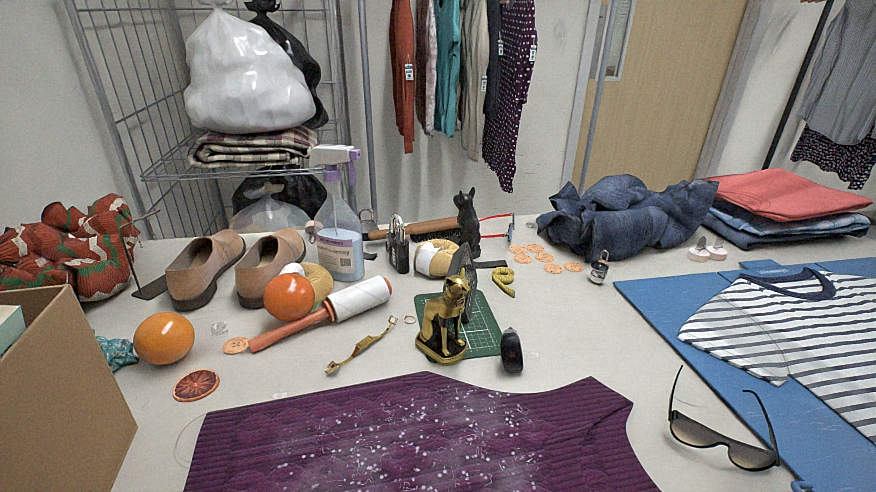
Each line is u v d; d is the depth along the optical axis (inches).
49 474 15.52
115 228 33.38
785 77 98.81
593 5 83.69
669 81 97.51
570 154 97.90
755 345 27.05
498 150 81.36
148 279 33.79
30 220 40.05
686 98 100.21
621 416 22.58
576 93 91.40
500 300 31.89
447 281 23.54
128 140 58.24
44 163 42.39
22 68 40.50
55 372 16.37
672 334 28.16
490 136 86.04
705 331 28.15
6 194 37.57
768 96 100.36
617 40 205.25
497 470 19.55
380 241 39.68
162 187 67.13
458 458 20.05
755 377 24.94
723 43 95.50
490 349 27.10
